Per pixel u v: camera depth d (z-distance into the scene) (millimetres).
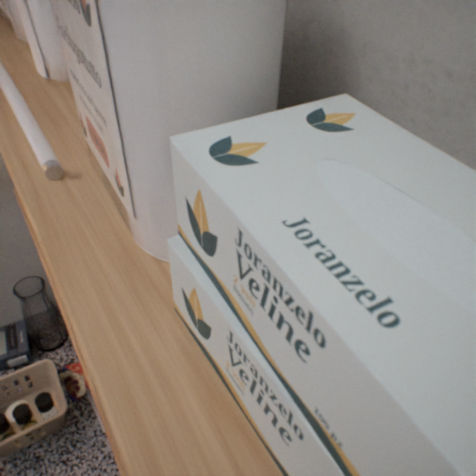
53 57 562
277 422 220
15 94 517
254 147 228
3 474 960
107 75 267
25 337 1147
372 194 202
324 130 242
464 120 288
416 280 163
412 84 312
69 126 500
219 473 239
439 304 155
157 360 287
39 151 435
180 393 271
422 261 172
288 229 182
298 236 179
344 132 241
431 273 167
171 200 306
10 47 655
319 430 184
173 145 231
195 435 253
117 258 353
